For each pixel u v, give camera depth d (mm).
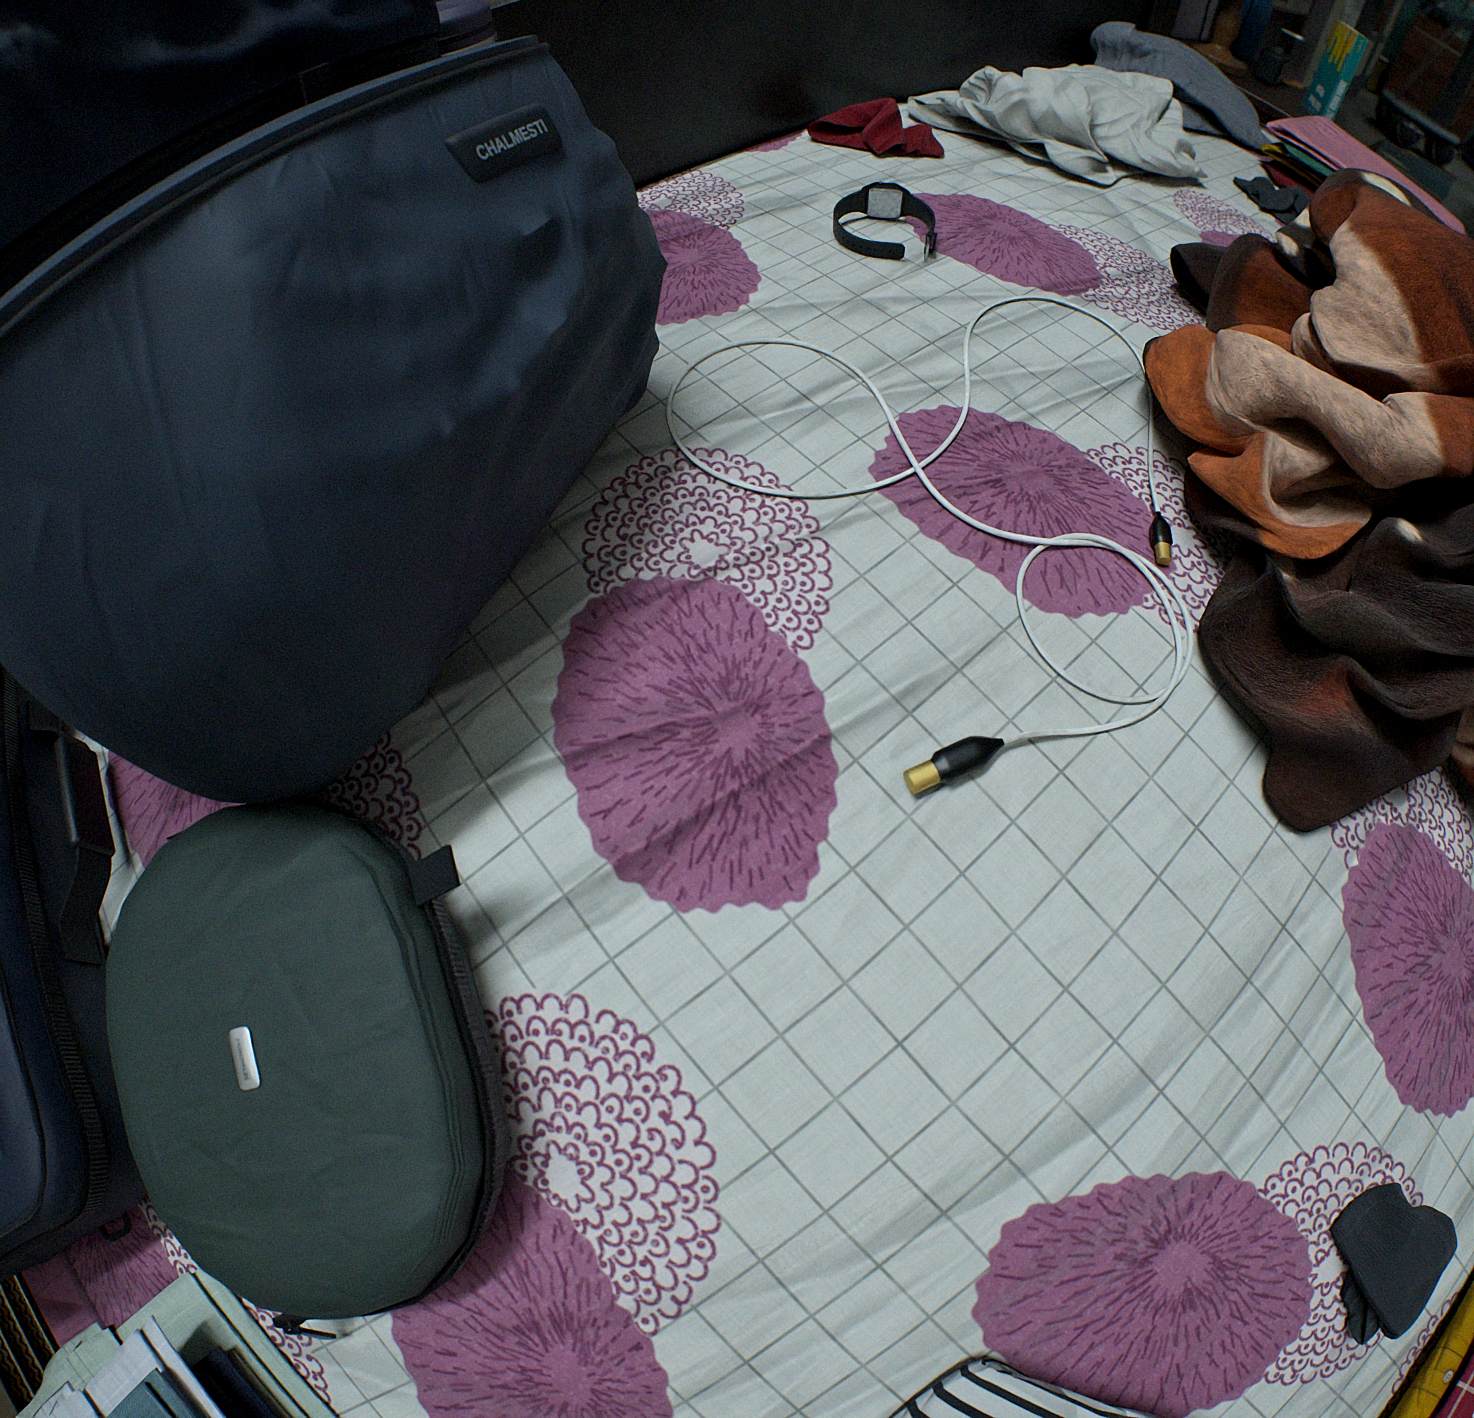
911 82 575
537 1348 207
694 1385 201
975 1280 215
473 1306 214
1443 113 1779
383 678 228
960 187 502
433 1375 199
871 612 333
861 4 458
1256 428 294
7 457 108
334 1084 198
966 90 531
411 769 309
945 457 371
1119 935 268
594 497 367
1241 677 294
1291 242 332
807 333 416
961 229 471
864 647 326
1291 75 762
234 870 229
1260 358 273
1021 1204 227
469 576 253
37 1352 235
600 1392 199
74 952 239
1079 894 277
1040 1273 214
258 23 140
